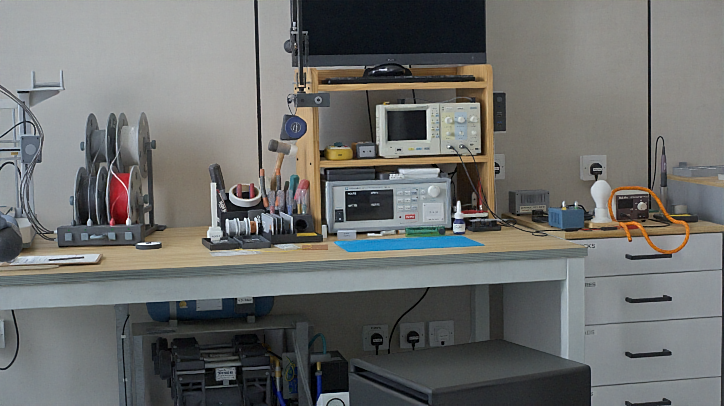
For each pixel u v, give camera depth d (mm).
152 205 3772
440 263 3174
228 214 3611
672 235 3638
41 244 3563
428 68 3996
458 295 4169
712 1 4259
